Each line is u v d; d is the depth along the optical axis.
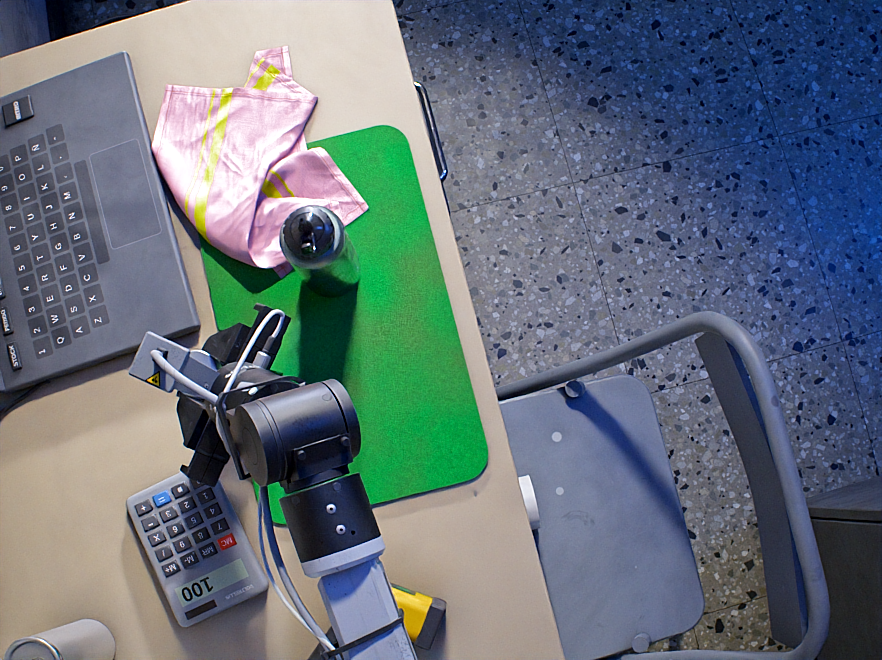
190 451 1.042
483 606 1.017
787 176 1.852
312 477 0.679
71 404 1.050
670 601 1.302
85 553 1.027
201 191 1.063
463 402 1.043
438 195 1.078
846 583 1.445
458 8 1.905
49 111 1.079
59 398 1.051
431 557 1.024
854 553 1.387
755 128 1.866
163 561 1.009
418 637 0.948
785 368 1.801
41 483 1.038
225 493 1.029
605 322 1.815
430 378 1.047
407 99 1.094
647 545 1.313
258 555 1.026
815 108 1.871
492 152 1.862
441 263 1.067
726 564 1.752
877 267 1.826
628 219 1.842
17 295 1.049
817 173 1.852
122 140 1.072
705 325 1.070
